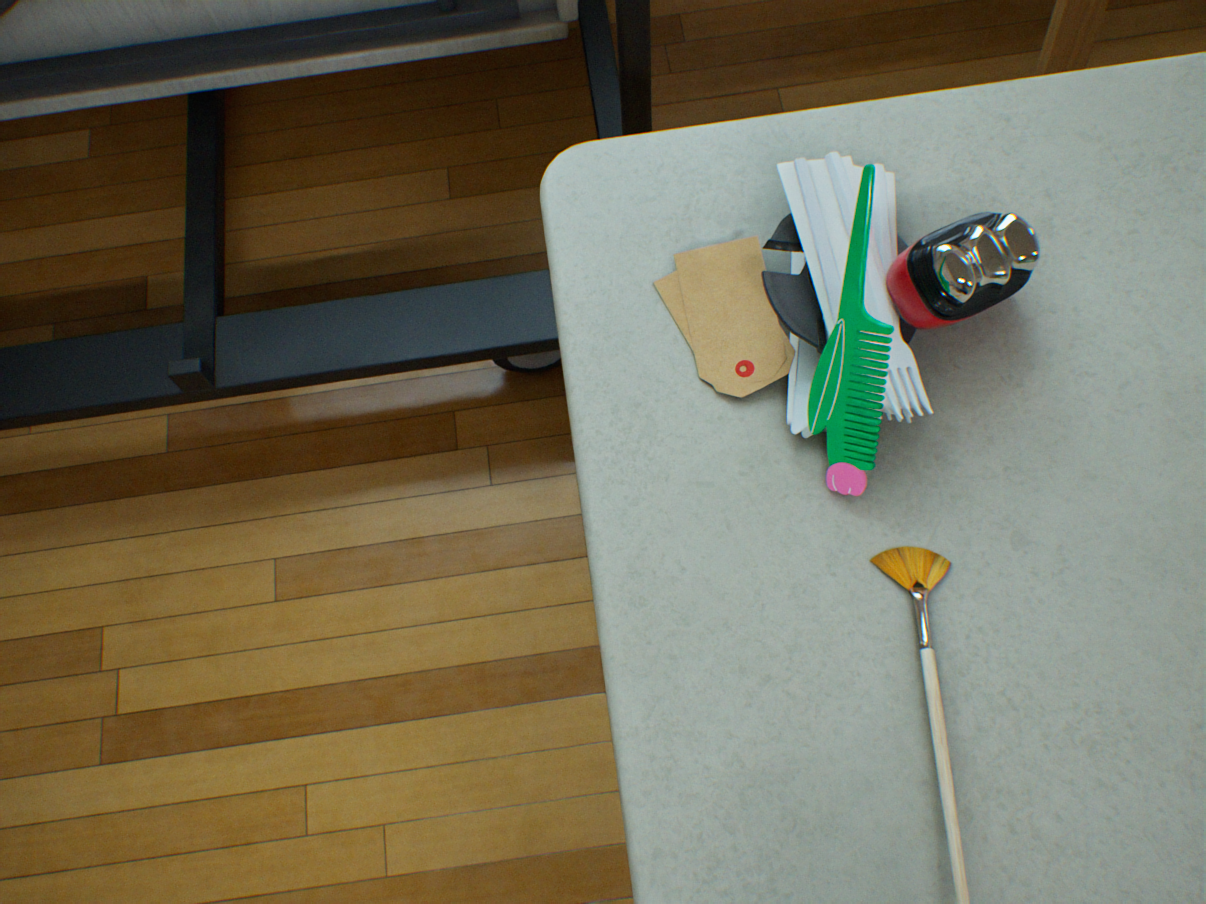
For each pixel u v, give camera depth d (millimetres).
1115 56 1573
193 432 1425
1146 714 512
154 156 1605
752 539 556
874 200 605
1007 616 533
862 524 556
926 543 550
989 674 523
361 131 1600
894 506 558
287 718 1273
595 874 1187
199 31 1362
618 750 521
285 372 1254
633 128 945
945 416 576
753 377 586
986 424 573
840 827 500
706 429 581
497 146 1575
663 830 504
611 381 595
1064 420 571
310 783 1243
